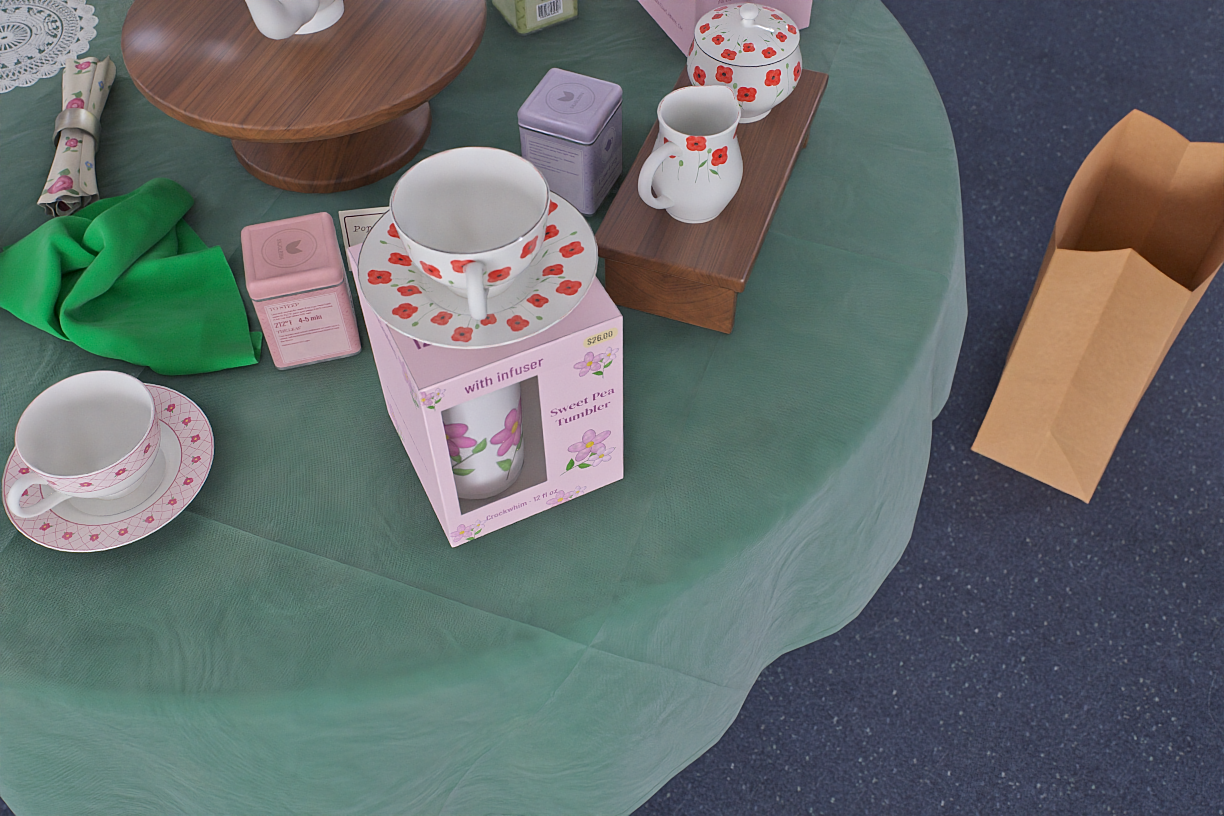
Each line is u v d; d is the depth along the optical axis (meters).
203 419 0.866
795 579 0.938
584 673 0.804
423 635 0.780
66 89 1.092
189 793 0.829
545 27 1.182
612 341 0.733
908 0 2.514
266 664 0.769
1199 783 1.486
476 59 1.156
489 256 0.663
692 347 0.928
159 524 0.811
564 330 0.713
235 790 0.809
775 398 0.897
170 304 0.957
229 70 0.954
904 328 0.938
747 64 0.922
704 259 0.888
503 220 0.733
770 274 0.976
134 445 0.851
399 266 0.726
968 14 2.481
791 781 1.494
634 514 0.835
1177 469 1.775
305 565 0.813
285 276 0.852
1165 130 1.595
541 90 0.980
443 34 0.980
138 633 0.783
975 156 2.209
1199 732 1.526
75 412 0.845
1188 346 1.922
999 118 2.275
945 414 1.844
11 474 0.839
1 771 0.827
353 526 0.832
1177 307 1.433
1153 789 1.482
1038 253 2.054
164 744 0.784
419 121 1.077
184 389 0.909
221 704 0.755
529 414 0.887
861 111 1.101
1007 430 1.743
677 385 0.905
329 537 0.827
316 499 0.846
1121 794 1.479
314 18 0.978
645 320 0.946
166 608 0.794
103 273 0.931
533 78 1.137
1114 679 1.572
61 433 0.841
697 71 0.949
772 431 0.878
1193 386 1.871
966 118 2.276
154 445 0.814
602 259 0.988
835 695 1.563
